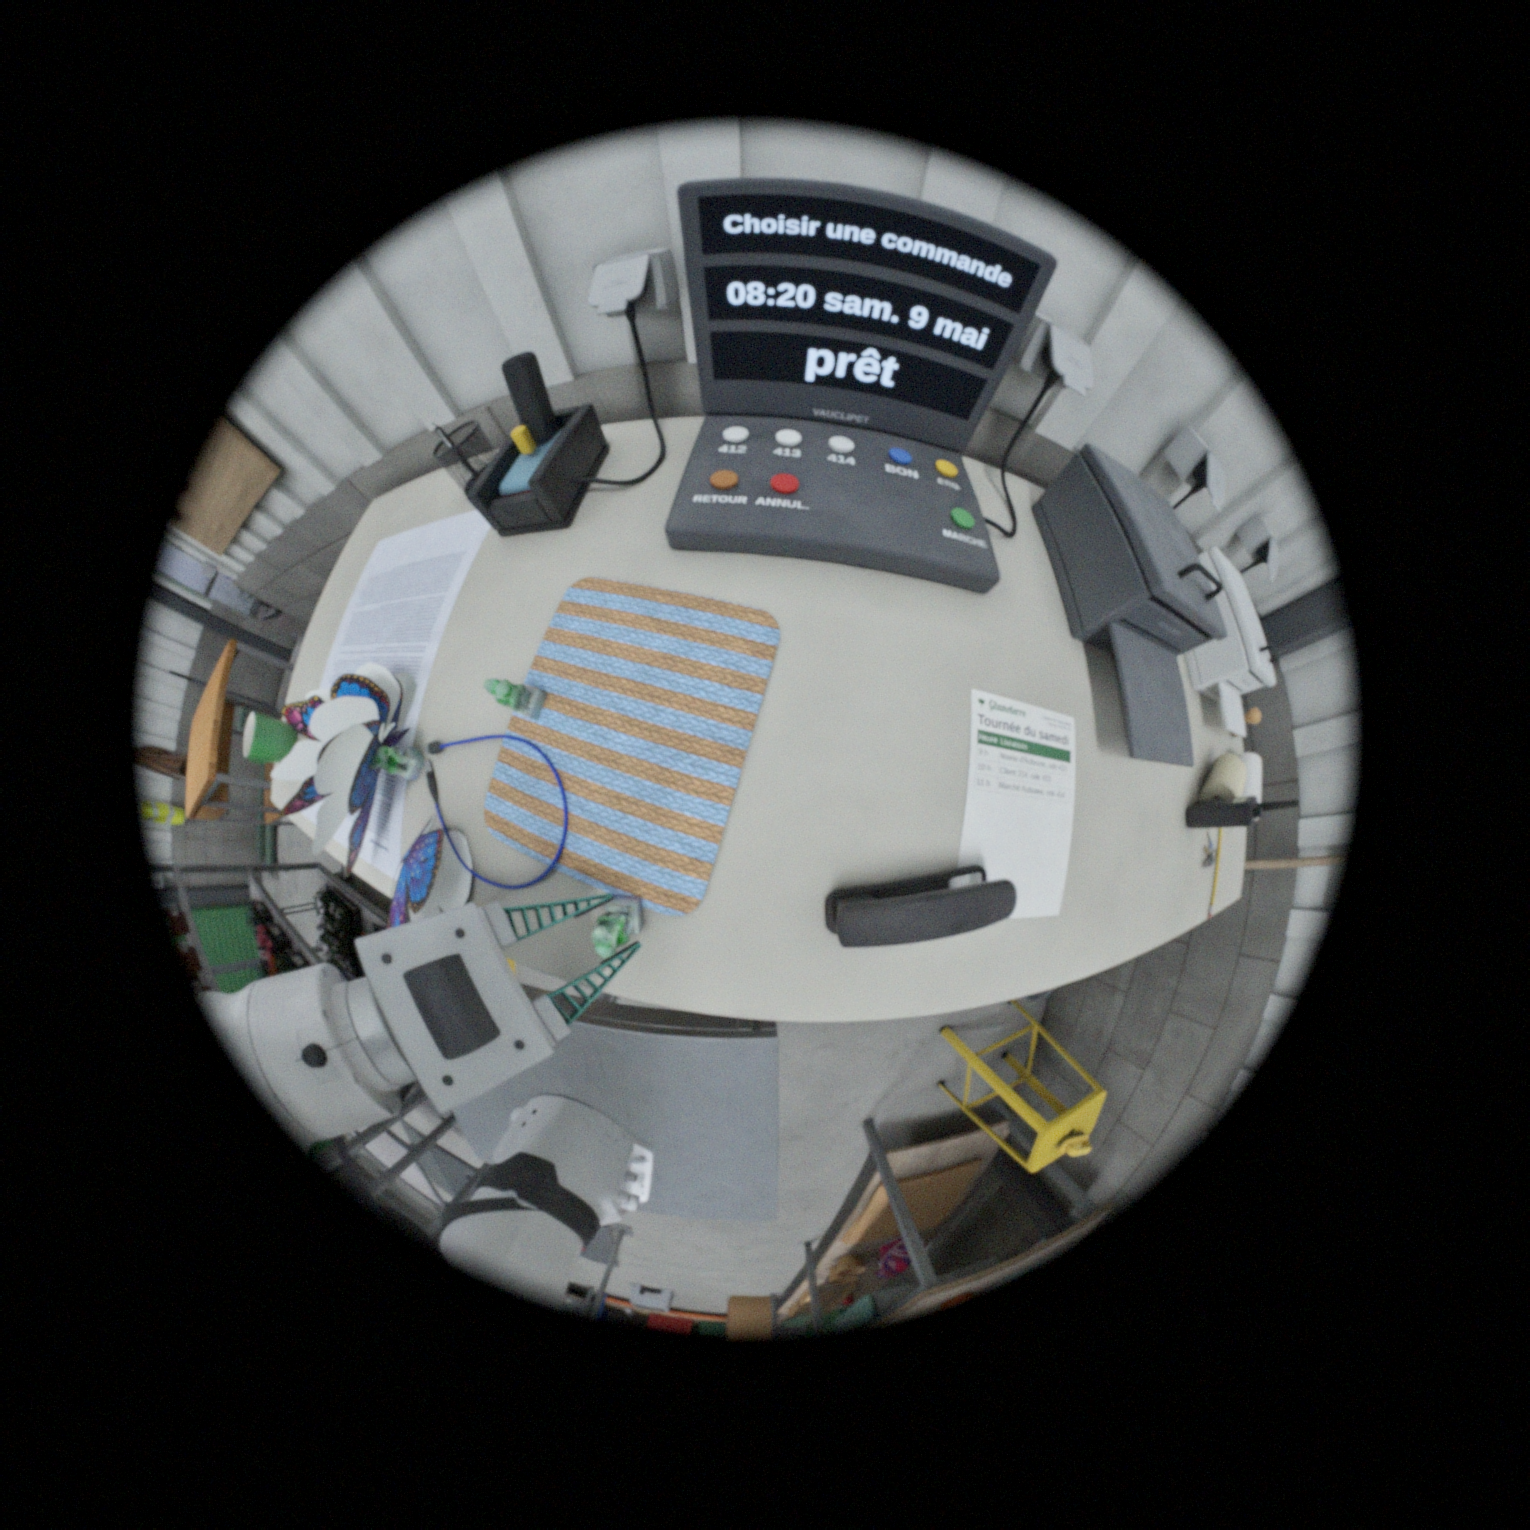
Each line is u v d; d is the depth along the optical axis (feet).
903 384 0.782
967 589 0.984
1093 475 0.688
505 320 0.592
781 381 0.868
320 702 0.669
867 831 0.852
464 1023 0.304
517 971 3.368
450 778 0.893
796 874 0.834
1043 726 0.895
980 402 0.746
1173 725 0.695
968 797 0.859
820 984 0.768
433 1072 0.232
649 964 0.785
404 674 0.974
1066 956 0.732
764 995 0.765
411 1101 1.318
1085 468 0.708
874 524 0.917
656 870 0.831
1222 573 0.603
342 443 0.821
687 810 0.862
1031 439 0.963
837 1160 2.609
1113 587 0.721
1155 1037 1.141
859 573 1.007
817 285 0.484
